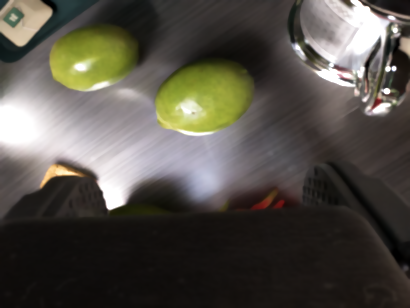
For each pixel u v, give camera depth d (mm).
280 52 250
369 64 198
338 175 85
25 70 300
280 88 252
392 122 235
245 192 261
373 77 188
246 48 256
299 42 242
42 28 291
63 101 292
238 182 262
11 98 305
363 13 135
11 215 75
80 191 91
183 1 265
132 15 275
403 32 131
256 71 255
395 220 63
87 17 284
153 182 277
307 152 250
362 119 240
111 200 286
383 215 65
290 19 244
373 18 134
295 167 252
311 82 247
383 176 238
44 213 76
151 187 278
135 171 280
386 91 140
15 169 307
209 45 262
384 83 138
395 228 61
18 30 285
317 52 223
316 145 248
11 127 306
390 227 61
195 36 264
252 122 258
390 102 143
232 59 259
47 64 295
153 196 278
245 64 257
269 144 256
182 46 267
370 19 136
